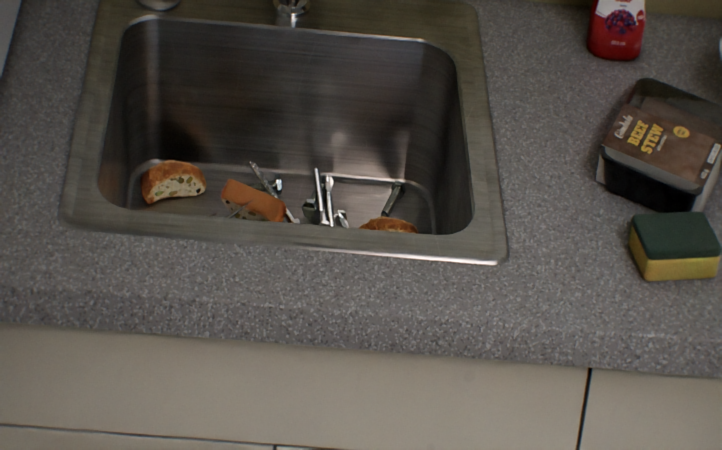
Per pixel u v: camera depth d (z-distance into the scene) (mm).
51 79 2045
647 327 1808
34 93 2019
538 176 1999
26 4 2169
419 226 2214
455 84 2158
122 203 2147
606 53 2210
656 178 1941
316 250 1848
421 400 1881
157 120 2234
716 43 2280
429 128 2241
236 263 1817
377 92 2228
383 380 1868
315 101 2231
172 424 1889
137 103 2208
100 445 1900
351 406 1883
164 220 1856
